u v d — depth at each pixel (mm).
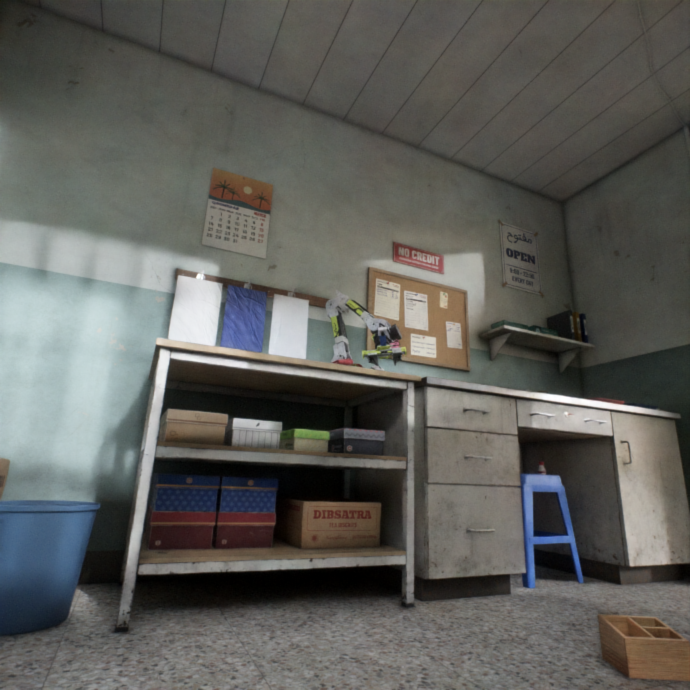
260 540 1492
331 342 2279
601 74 2292
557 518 2298
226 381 1857
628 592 1843
